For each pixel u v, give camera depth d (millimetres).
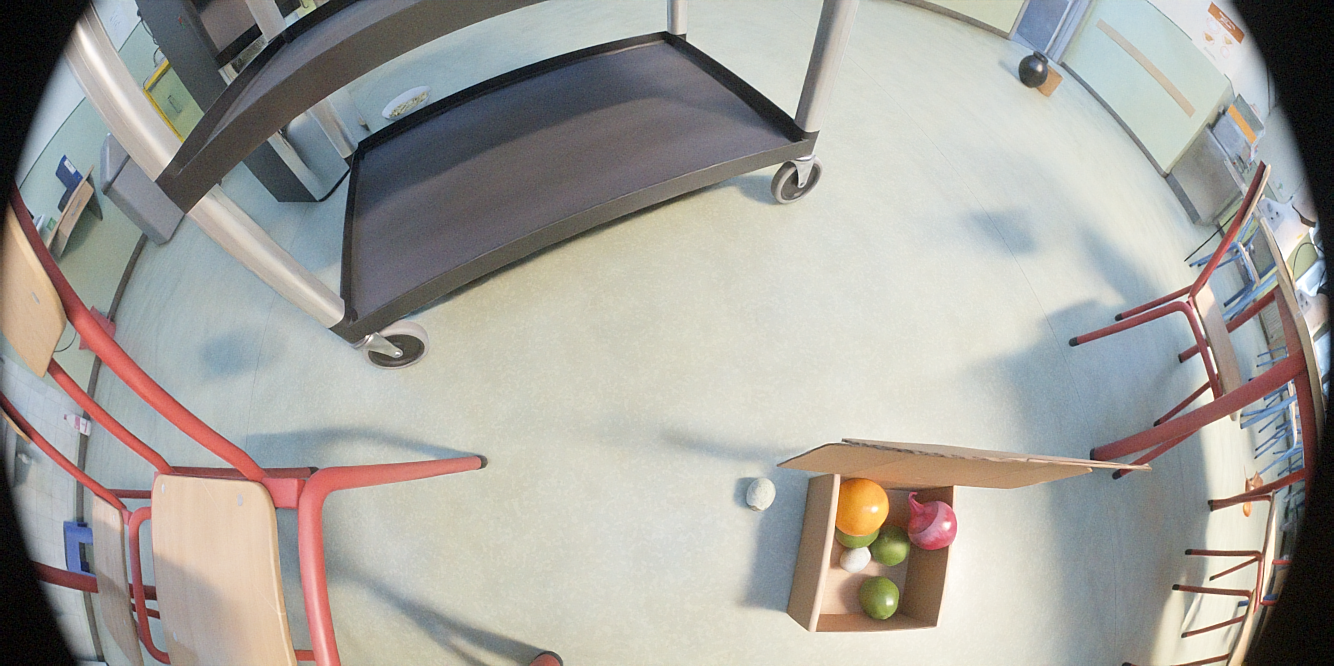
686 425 596
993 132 996
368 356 555
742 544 518
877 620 417
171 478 179
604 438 589
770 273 709
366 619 444
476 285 712
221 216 223
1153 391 556
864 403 602
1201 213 922
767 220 764
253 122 184
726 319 670
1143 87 1044
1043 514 485
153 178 126
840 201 792
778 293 691
